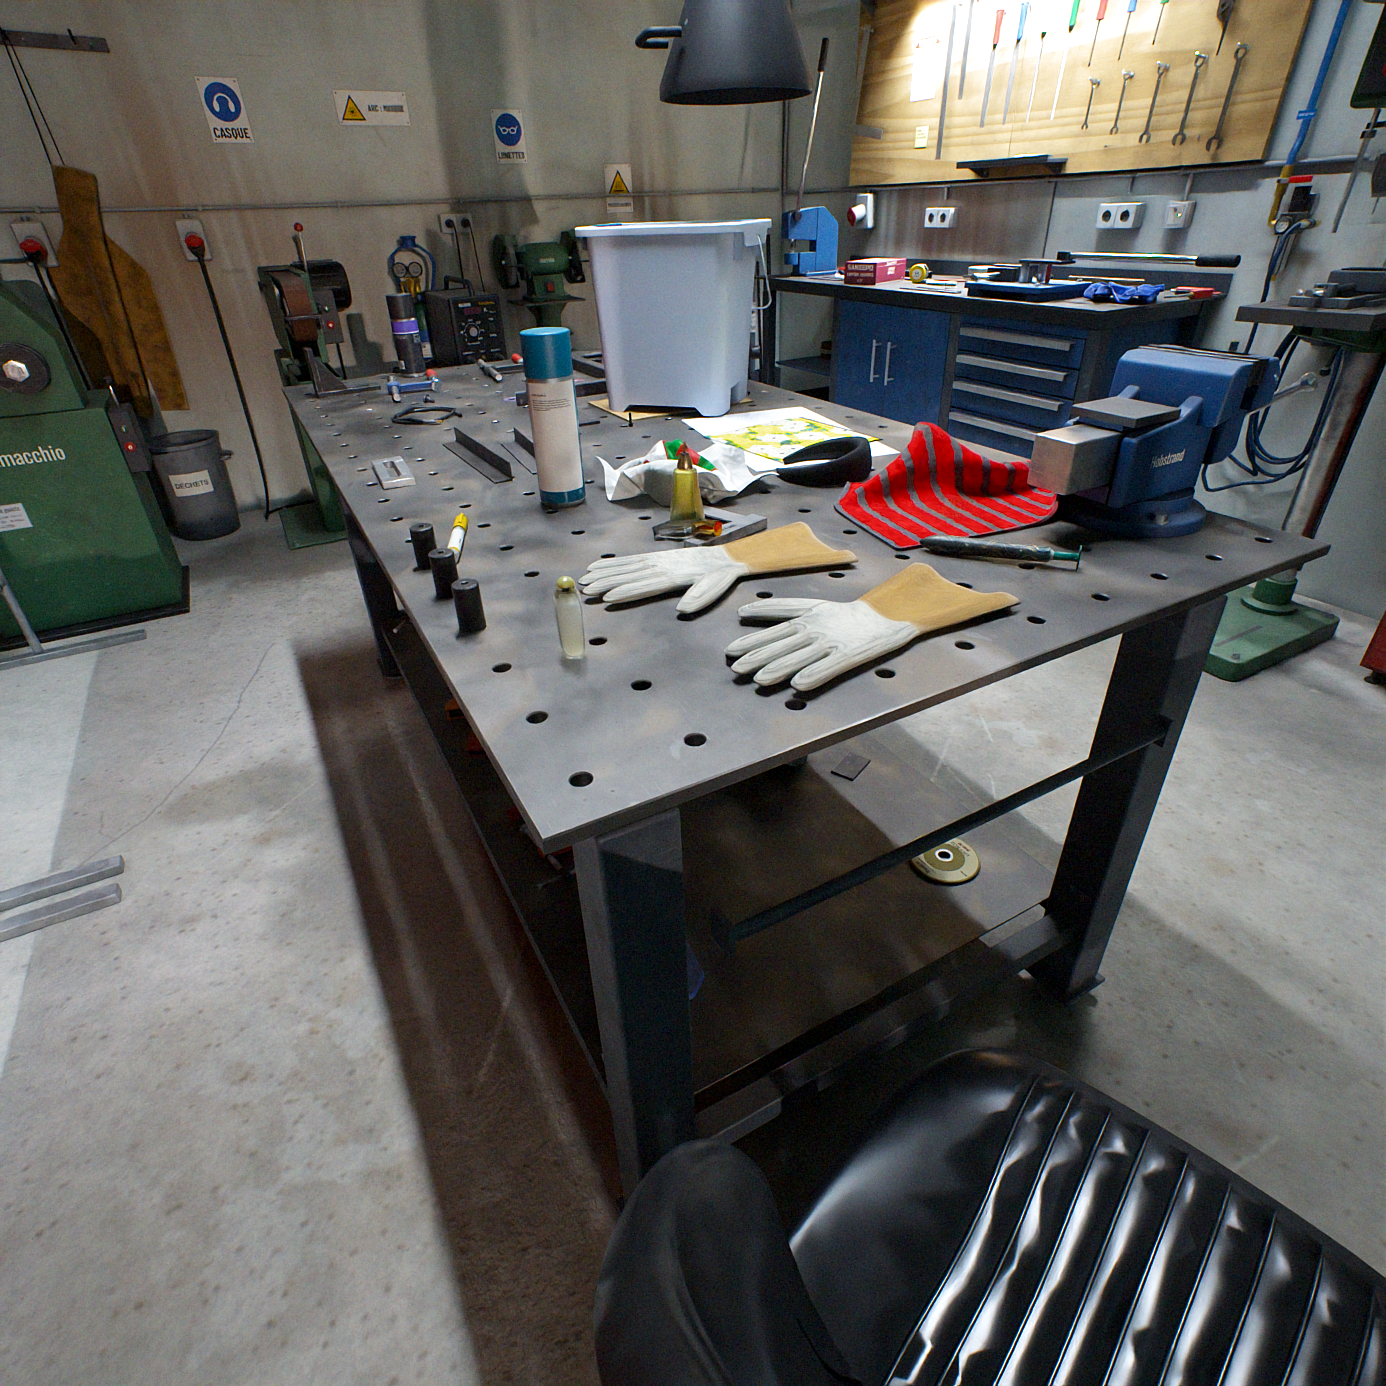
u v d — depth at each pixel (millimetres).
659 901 732
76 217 3104
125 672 2546
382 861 1762
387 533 1093
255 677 2489
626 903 712
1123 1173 716
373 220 3631
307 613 2877
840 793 1591
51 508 2638
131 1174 1202
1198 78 2552
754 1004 1180
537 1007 1426
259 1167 1201
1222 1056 1298
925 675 723
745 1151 1196
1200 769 1935
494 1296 1048
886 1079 1285
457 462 1388
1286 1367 608
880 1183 725
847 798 1577
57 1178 1203
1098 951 1335
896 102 3593
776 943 1276
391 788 1985
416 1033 1388
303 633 2740
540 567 970
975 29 3168
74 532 2697
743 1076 1299
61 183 3060
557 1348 998
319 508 3644
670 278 1481
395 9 3352
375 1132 1240
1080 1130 748
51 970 1535
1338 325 1864
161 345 3457
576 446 1123
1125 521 989
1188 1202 694
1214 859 1676
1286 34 2340
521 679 742
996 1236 690
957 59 3270
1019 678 2325
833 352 3641
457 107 3598
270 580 3152
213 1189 1177
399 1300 1048
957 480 1121
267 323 3607
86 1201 1173
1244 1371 608
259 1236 1121
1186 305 2648
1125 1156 727
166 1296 1066
